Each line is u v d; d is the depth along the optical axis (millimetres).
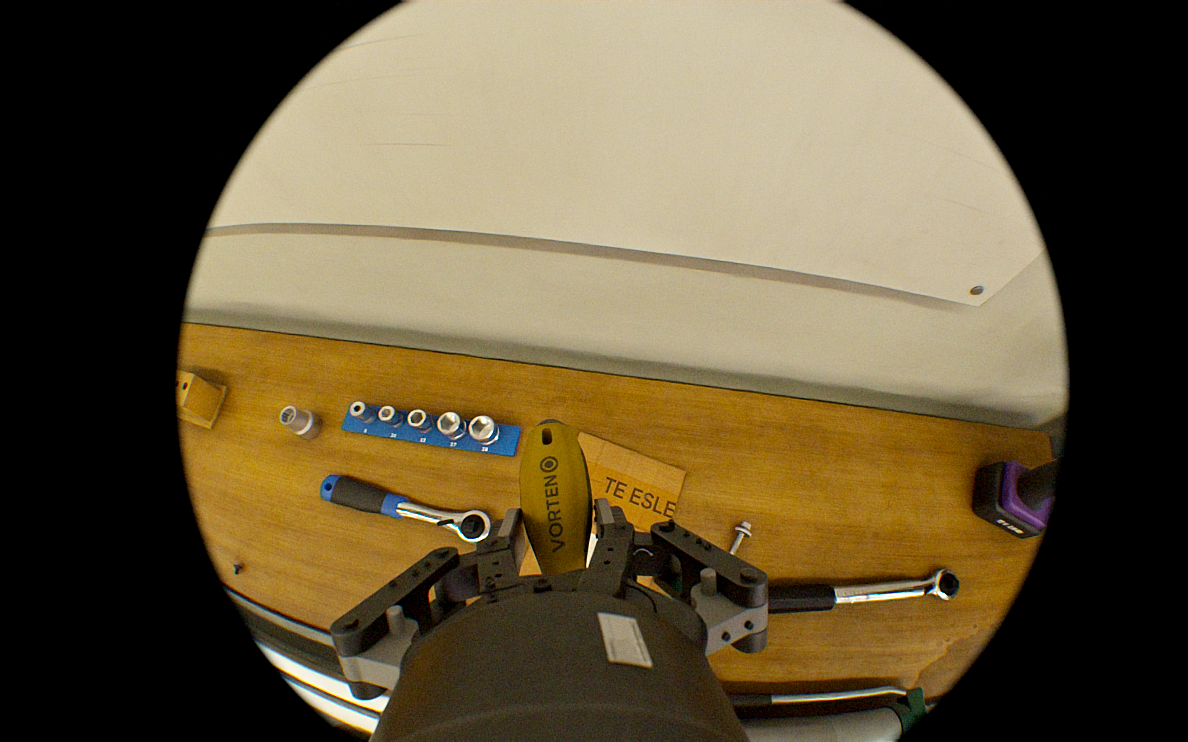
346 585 361
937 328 349
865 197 217
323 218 285
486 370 464
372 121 205
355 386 448
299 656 309
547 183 241
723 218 250
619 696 50
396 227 318
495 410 444
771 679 345
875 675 345
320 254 360
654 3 143
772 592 357
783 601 352
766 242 264
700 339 428
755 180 220
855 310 346
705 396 461
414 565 137
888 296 321
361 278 394
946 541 400
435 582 132
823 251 263
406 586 122
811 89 167
